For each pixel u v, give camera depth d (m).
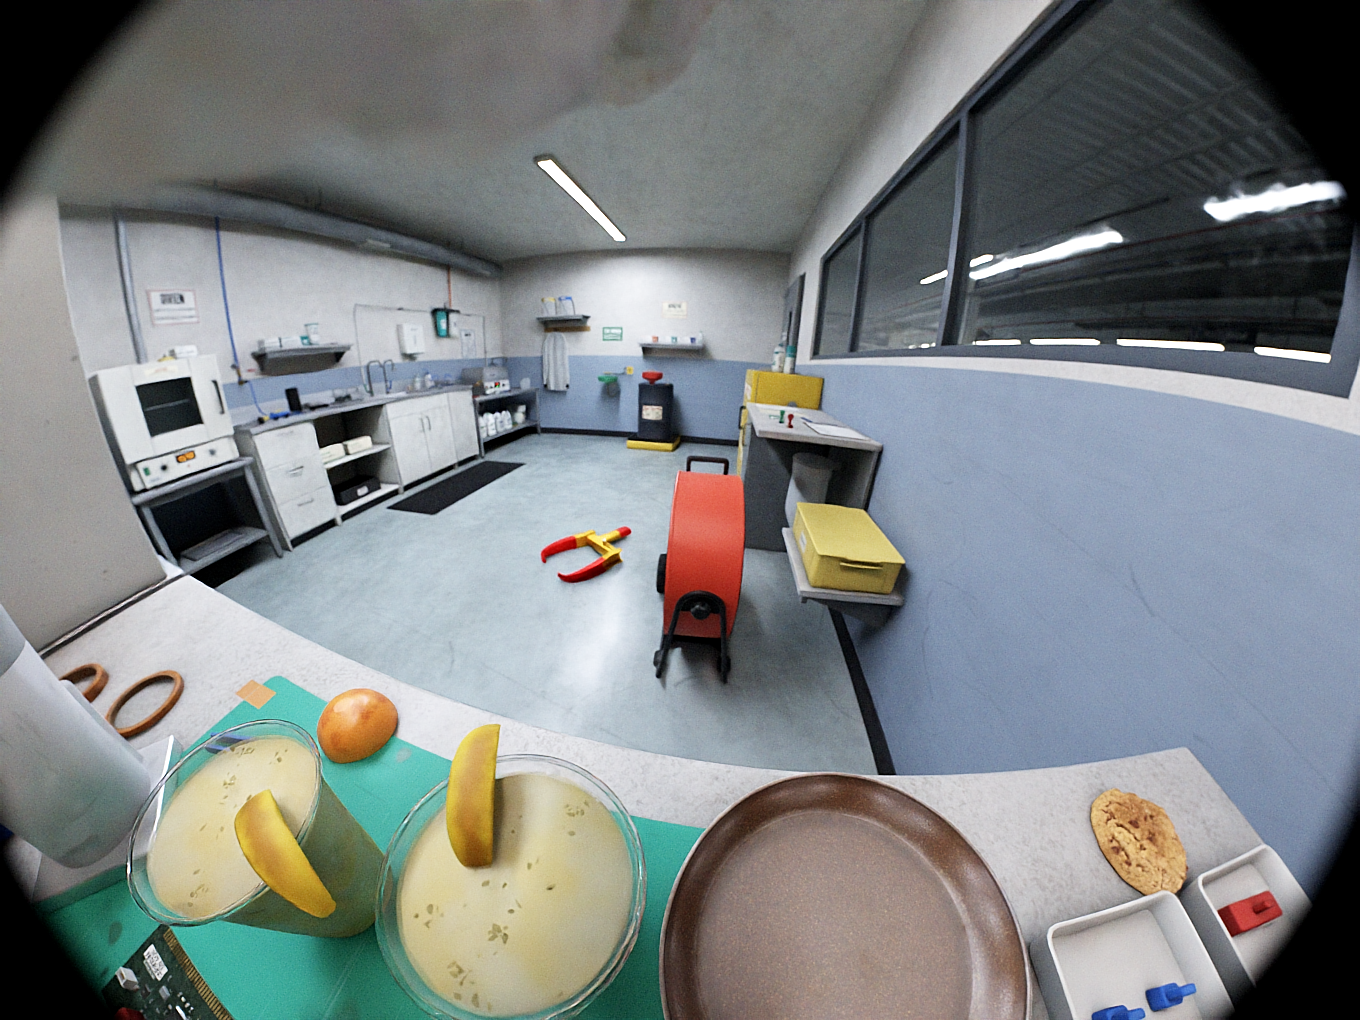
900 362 1.163
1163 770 0.165
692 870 0.158
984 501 0.703
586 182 2.311
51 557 0.170
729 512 1.103
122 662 0.194
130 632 0.231
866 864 0.164
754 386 2.340
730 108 1.388
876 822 0.187
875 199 1.324
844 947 0.124
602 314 4.529
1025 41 0.322
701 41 0.934
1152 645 0.283
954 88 0.588
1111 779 0.177
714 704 1.218
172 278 1.078
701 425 4.993
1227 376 0.198
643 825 0.197
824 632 1.583
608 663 1.377
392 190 1.974
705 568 1.062
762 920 0.142
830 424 1.596
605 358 4.792
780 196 2.399
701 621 1.132
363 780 0.191
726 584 1.063
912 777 0.222
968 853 0.146
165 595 0.305
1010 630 0.571
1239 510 0.188
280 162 1.210
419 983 0.097
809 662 1.410
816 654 1.453
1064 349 0.474
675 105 1.391
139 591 0.293
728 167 2.036
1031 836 0.160
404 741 0.228
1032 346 0.557
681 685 1.295
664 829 0.196
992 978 0.088
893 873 0.157
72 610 0.194
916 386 1.048
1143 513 0.321
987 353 0.708
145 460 0.963
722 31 0.870
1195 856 0.096
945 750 0.679
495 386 4.222
